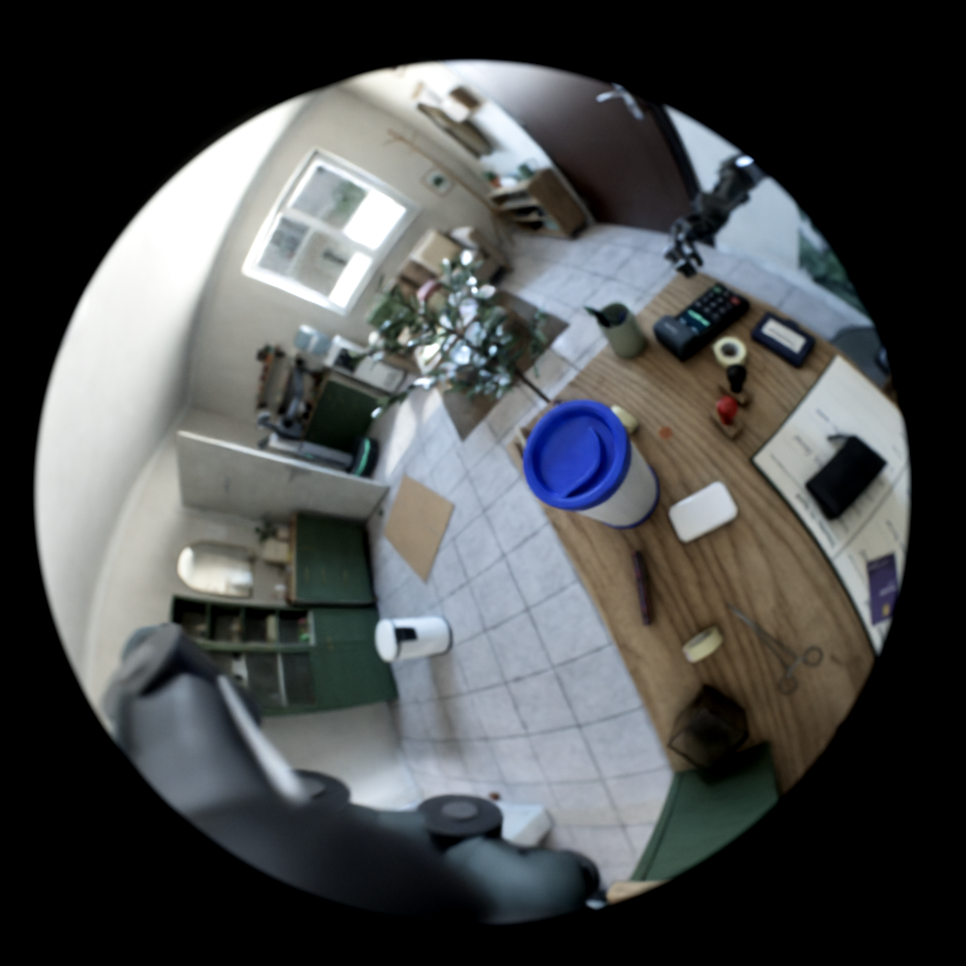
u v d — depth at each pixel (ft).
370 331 9.304
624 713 2.710
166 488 5.687
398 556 7.650
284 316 7.437
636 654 1.106
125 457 3.864
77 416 1.646
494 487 5.489
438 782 4.556
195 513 6.152
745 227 1.625
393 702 6.505
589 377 1.657
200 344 6.435
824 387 0.569
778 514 0.761
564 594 3.920
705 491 1.016
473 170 5.207
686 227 0.724
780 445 0.761
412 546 7.175
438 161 4.823
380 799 4.313
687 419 1.159
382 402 1.889
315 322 8.147
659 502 1.217
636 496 0.938
